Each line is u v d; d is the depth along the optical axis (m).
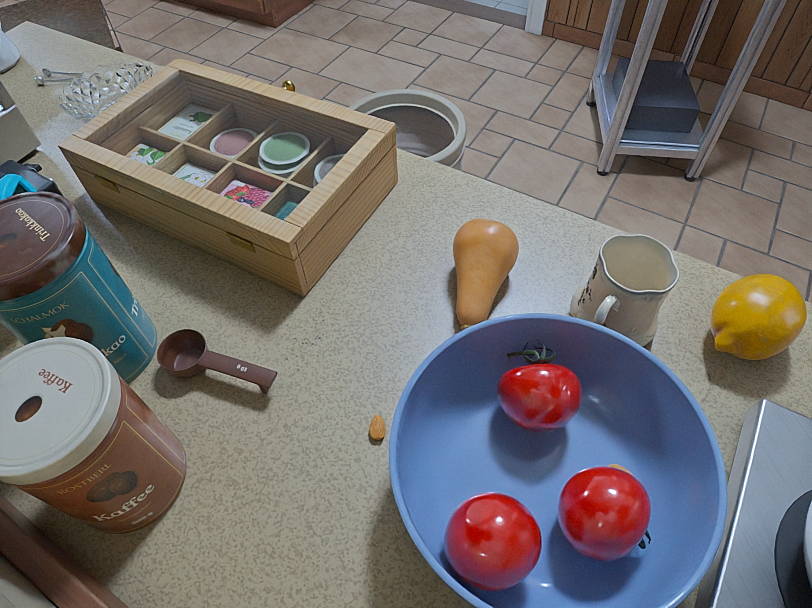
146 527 0.441
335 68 2.477
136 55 2.621
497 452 0.462
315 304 0.571
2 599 0.307
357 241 0.621
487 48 2.543
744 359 0.516
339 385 0.514
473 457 0.460
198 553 0.429
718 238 1.800
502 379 0.448
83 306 0.435
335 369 0.524
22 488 0.341
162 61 2.575
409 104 1.793
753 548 0.380
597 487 0.379
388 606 0.403
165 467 0.428
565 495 0.395
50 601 0.368
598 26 2.434
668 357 0.521
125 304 0.485
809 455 0.418
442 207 0.650
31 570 0.376
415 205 0.653
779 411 0.441
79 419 0.338
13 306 0.398
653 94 1.872
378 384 0.514
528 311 0.557
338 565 0.421
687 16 2.208
